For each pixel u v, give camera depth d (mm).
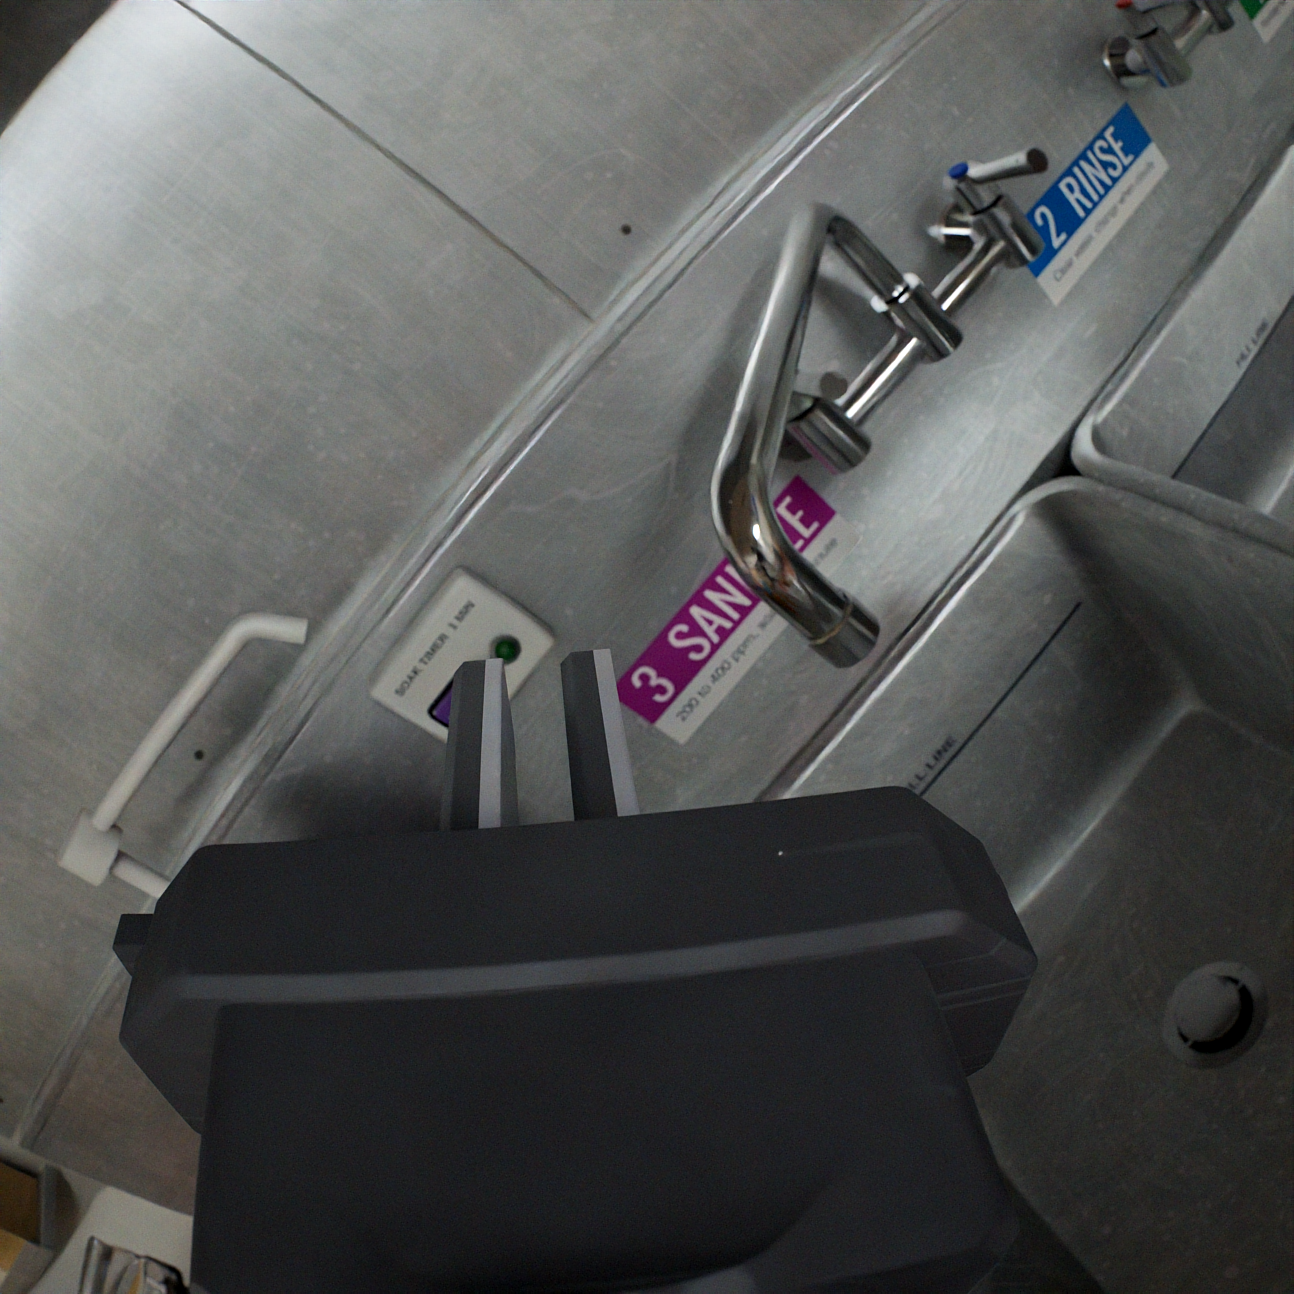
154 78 440
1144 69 594
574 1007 99
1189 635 661
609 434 611
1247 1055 575
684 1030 97
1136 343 645
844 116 575
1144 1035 649
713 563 672
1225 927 650
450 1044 95
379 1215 77
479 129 531
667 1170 83
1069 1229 588
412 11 482
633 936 105
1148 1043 643
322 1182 80
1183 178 686
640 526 643
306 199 512
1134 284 676
